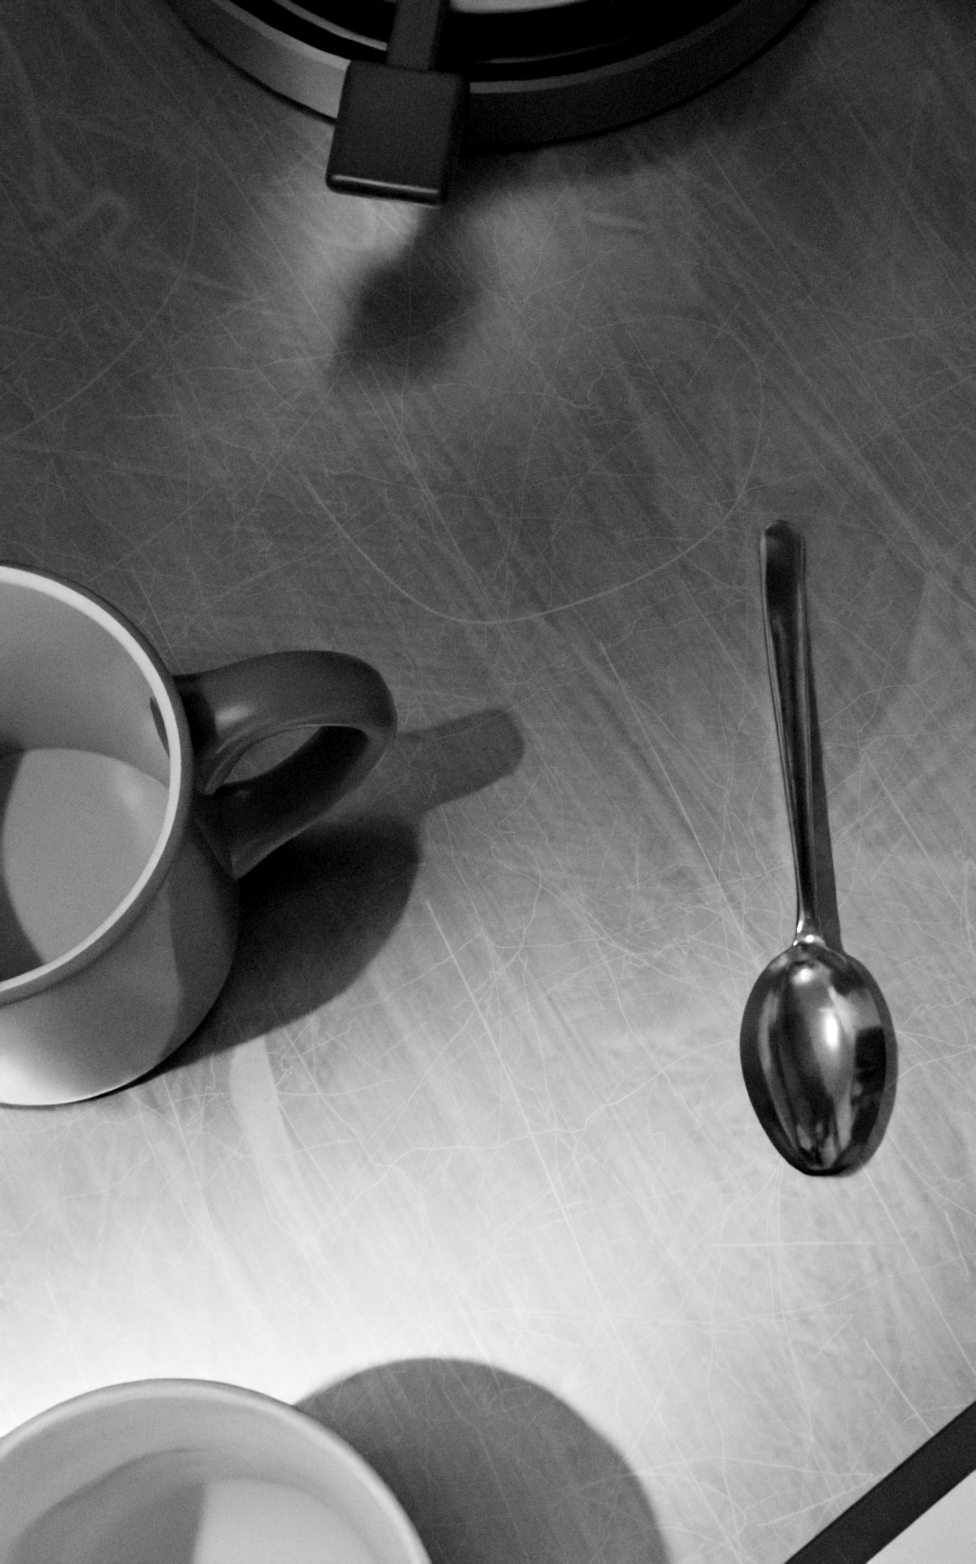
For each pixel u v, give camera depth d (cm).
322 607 53.2
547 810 51.9
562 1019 50.5
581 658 52.9
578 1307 48.8
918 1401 48.3
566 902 51.3
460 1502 47.8
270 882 51.4
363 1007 50.6
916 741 52.3
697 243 55.8
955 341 55.1
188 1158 49.7
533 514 53.9
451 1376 48.4
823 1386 48.4
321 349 55.0
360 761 47.2
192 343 55.1
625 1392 48.4
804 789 50.9
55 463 54.2
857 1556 47.2
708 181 56.3
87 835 51.0
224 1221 49.3
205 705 43.6
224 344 55.1
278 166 56.4
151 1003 45.9
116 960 42.1
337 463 54.2
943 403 54.6
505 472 54.2
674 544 53.7
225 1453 43.6
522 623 53.1
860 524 53.8
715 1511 47.7
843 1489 47.8
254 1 55.4
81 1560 45.5
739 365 54.9
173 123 56.7
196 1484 46.3
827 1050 50.1
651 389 54.7
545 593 53.3
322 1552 46.8
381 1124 49.9
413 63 52.5
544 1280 49.0
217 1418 40.1
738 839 51.7
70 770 51.4
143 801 51.2
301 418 54.5
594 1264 49.1
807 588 53.3
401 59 52.5
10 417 54.5
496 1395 48.3
